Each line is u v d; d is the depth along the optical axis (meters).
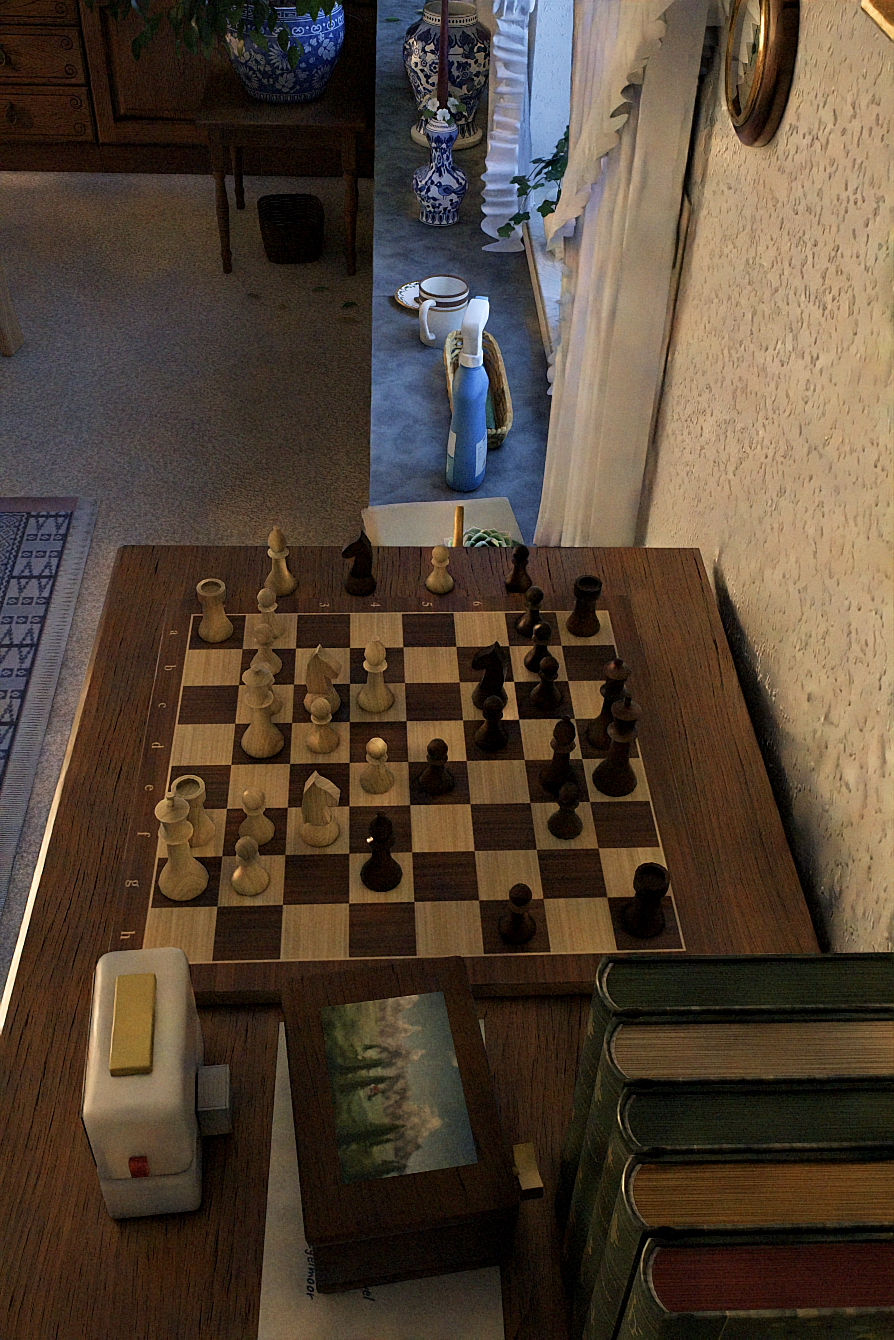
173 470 3.168
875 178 0.700
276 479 3.154
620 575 1.001
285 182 4.532
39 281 3.900
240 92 3.820
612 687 0.815
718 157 1.029
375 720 0.855
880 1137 0.458
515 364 2.100
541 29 2.270
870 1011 0.497
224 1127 0.633
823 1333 0.419
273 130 3.704
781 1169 0.448
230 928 0.727
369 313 3.819
